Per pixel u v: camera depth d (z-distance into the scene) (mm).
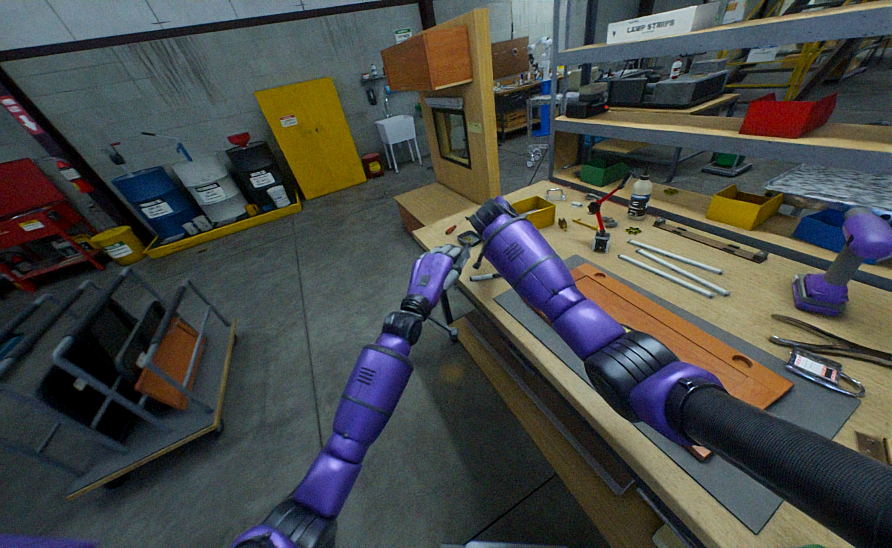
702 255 1013
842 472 236
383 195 4549
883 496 214
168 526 1383
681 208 1237
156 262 3924
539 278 599
